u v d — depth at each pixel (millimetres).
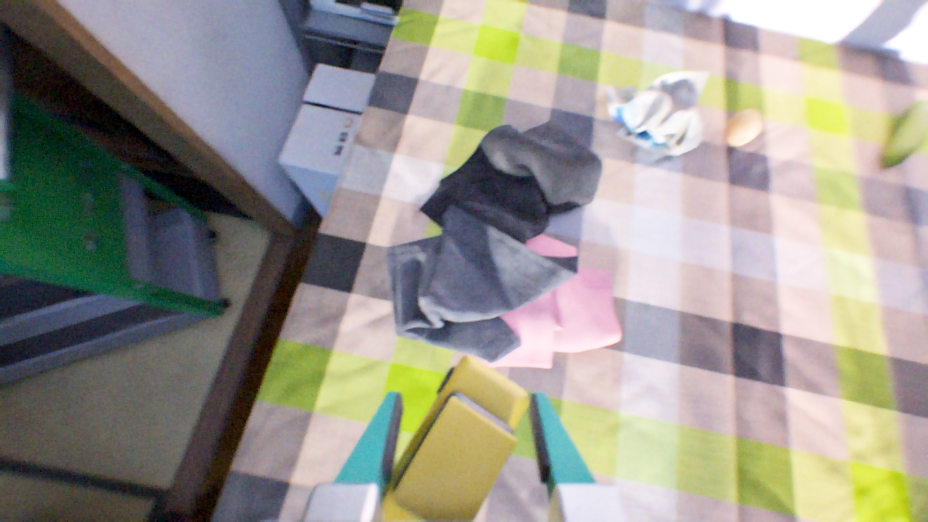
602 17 627
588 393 430
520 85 568
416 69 563
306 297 442
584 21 621
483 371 132
